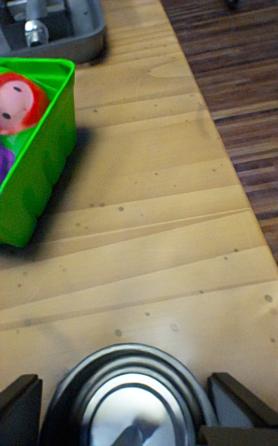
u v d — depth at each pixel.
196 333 0.116
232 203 0.147
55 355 0.118
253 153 1.266
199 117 0.186
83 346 0.118
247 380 0.105
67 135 0.166
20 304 0.132
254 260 0.129
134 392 0.097
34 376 0.088
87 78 0.228
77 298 0.130
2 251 0.149
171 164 0.167
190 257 0.134
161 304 0.124
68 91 0.145
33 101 0.144
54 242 0.148
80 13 0.291
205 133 0.177
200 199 0.151
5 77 0.139
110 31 0.266
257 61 1.634
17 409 0.069
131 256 0.138
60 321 0.125
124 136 0.185
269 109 1.406
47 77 0.158
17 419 0.070
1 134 0.139
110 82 0.220
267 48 1.692
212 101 1.495
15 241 0.135
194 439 0.090
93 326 0.122
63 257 0.142
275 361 0.107
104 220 0.151
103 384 0.102
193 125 0.182
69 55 0.227
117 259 0.138
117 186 0.163
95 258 0.140
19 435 0.071
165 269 0.132
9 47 0.270
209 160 0.165
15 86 0.141
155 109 0.196
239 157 1.264
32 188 0.136
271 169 1.206
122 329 0.120
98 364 0.107
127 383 0.100
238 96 1.489
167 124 0.186
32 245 0.149
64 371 0.114
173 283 0.128
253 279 0.124
